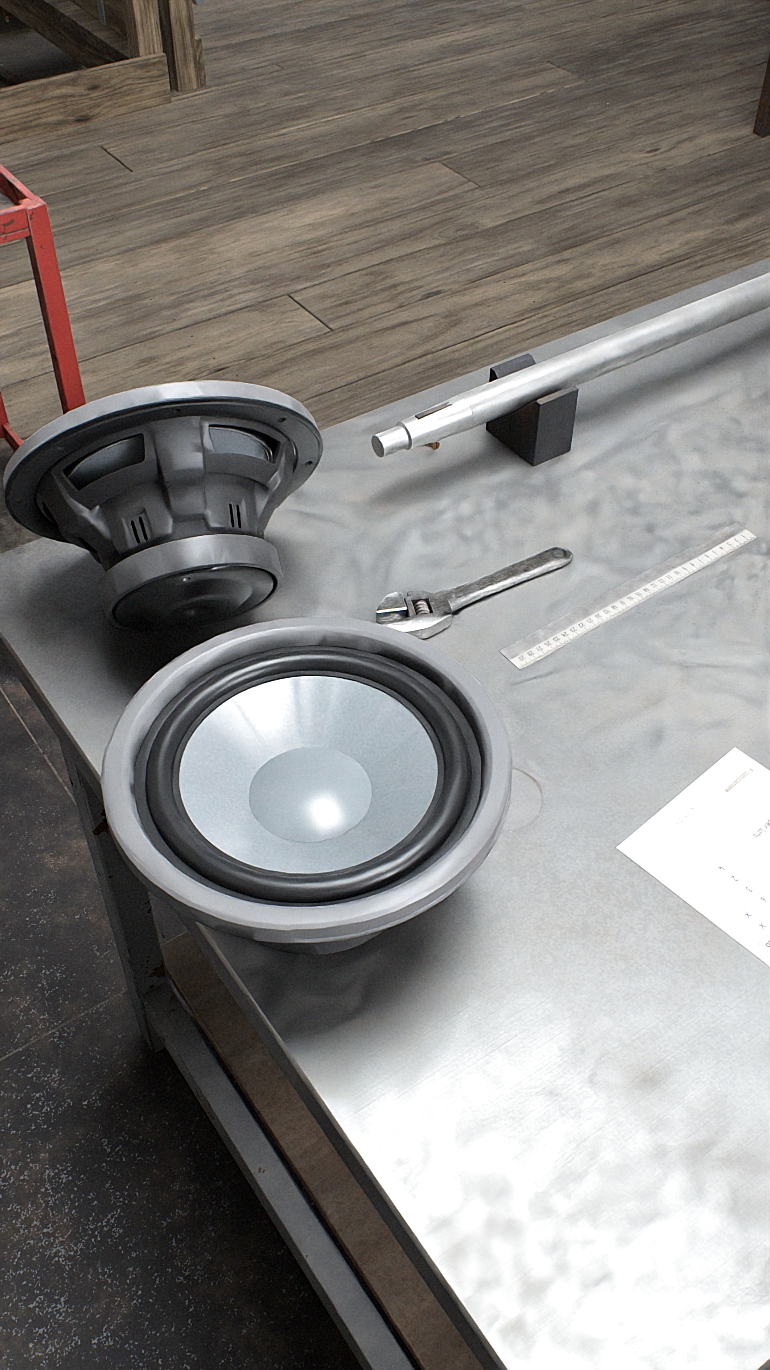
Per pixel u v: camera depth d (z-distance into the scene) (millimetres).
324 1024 830
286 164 3741
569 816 953
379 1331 1336
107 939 1858
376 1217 1400
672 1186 756
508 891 905
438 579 1144
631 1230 738
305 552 1170
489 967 861
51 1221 1571
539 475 1255
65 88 3835
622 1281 718
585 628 1098
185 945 1645
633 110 4040
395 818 812
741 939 877
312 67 4284
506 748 819
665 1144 774
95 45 4527
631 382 1375
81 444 950
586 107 4055
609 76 4242
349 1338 1355
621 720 1023
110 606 992
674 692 1045
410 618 1085
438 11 4682
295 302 3171
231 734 861
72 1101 1682
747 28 4572
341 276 3272
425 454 1279
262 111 4018
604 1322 702
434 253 3357
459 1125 782
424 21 4606
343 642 902
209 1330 1483
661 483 1247
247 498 1012
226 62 4312
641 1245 732
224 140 3860
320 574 1148
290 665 885
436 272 3284
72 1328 1484
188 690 873
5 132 3811
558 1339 696
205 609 1033
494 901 899
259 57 4346
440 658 877
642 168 3734
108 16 4518
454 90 4148
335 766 852
